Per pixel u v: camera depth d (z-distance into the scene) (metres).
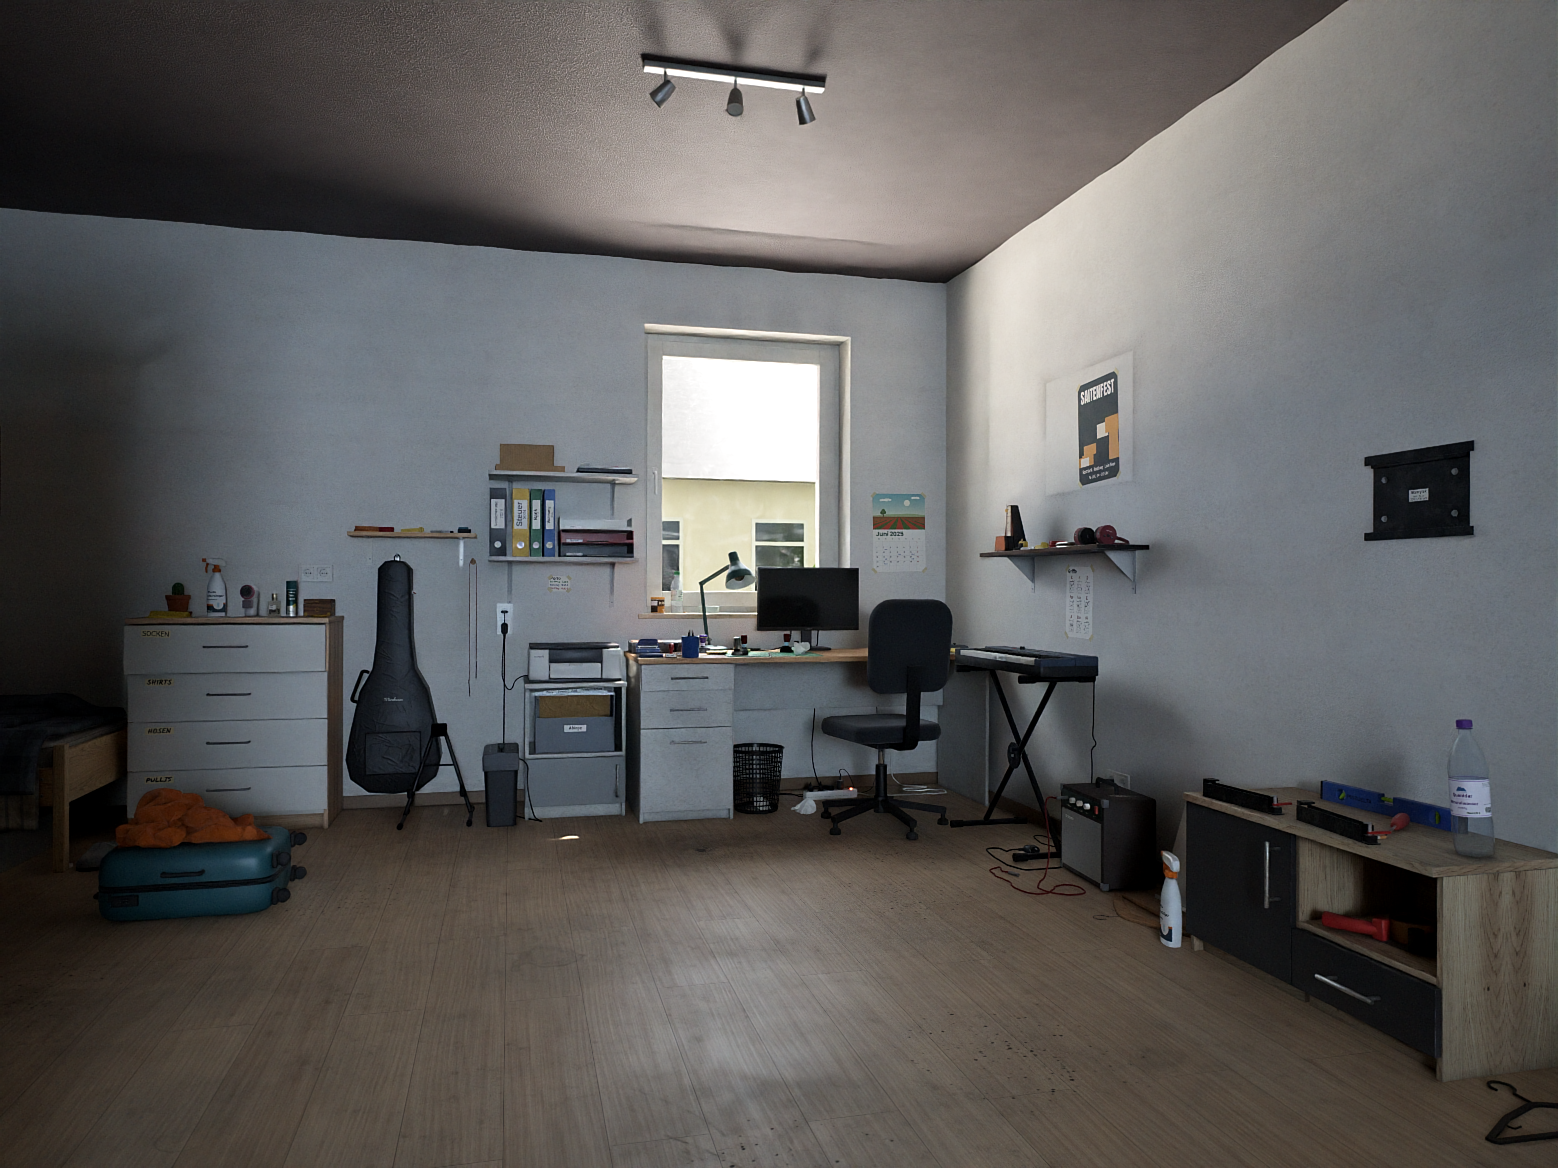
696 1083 2.234
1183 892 3.476
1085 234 4.370
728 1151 1.964
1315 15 3.081
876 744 4.554
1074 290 4.454
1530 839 2.455
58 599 4.730
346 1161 1.925
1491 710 2.554
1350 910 2.698
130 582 4.800
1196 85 3.509
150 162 4.172
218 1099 2.157
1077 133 3.880
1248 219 3.403
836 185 4.385
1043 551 4.257
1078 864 3.834
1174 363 3.780
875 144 3.981
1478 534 2.590
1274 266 3.286
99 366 4.769
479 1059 2.345
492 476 5.008
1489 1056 2.281
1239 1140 2.009
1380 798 2.795
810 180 4.333
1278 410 3.267
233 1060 2.336
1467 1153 1.965
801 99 3.462
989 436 5.241
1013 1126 2.059
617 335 5.333
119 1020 2.550
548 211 4.698
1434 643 2.712
